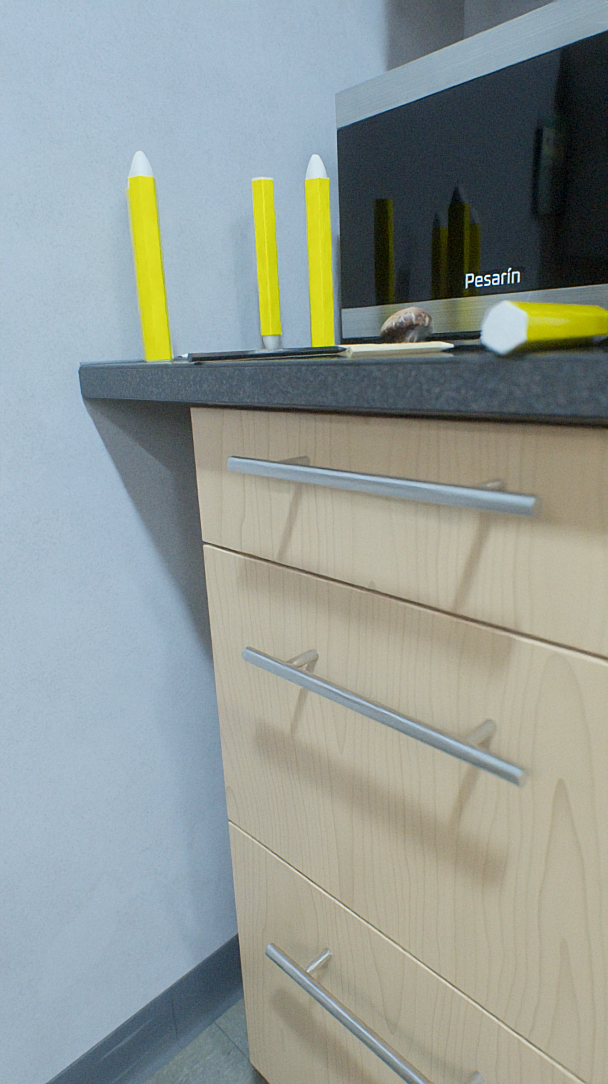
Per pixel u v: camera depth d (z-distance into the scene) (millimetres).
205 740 877
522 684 409
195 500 804
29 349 641
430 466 422
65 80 624
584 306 428
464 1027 515
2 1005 734
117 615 755
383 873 543
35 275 634
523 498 338
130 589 761
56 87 620
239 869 713
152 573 778
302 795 600
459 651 438
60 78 621
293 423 502
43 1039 778
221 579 616
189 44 704
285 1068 739
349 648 513
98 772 771
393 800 515
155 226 606
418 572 448
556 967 438
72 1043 808
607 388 311
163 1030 905
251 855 689
